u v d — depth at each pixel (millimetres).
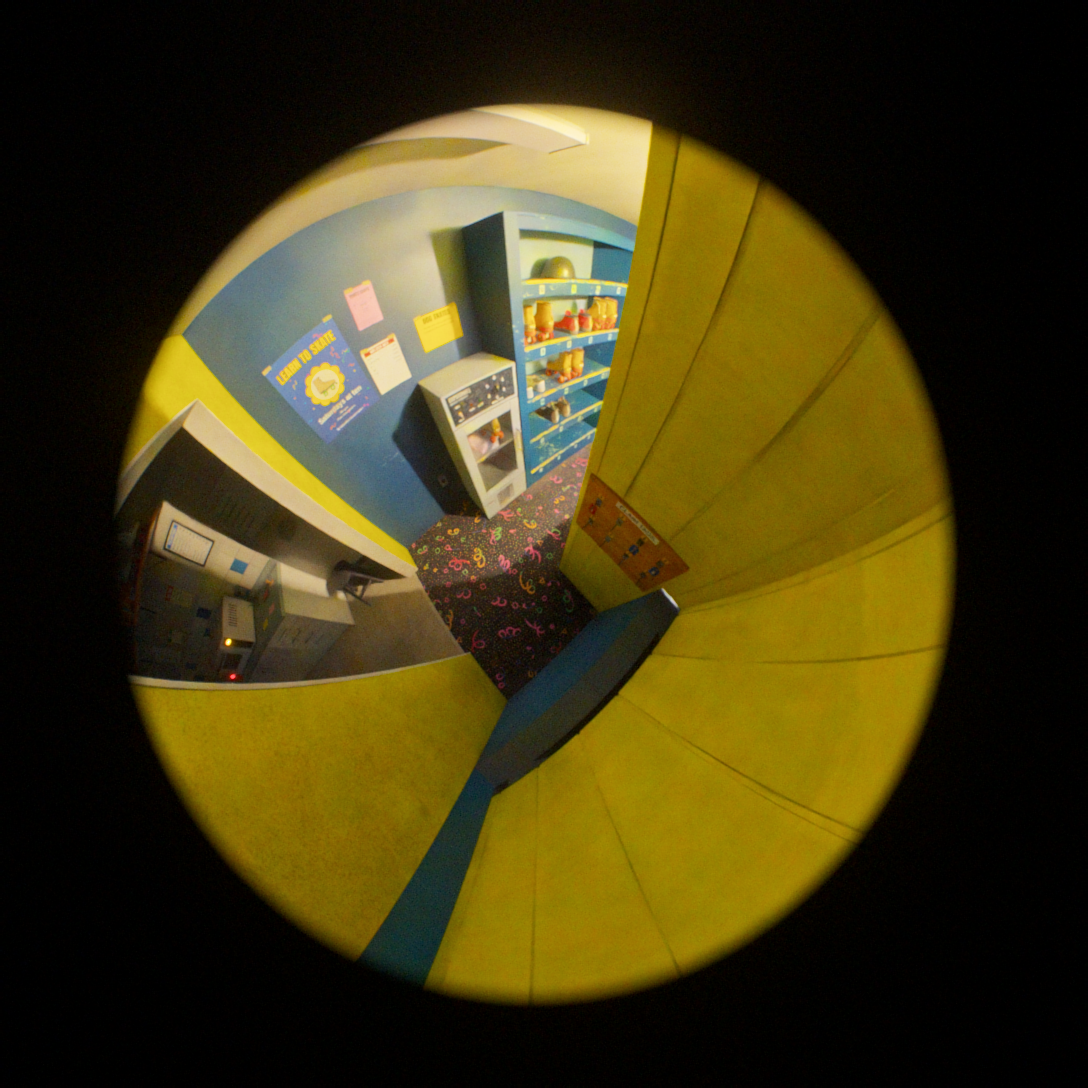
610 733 482
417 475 1527
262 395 331
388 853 134
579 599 1806
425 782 389
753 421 213
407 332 701
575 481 2230
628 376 364
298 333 297
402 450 1267
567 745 585
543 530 2037
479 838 314
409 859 149
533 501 2152
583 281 696
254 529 741
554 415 1707
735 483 319
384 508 1478
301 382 469
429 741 554
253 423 352
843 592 117
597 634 1140
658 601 834
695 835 95
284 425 522
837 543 144
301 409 555
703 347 203
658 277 154
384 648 1668
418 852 178
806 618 182
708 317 155
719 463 325
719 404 250
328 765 204
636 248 128
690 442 356
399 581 1898
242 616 716
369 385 780
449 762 540
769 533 291
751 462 262
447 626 1749
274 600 913
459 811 374
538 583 1865
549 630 1725
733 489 327
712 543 458
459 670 1244
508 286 580
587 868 134
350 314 421
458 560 1957
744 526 345
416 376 950
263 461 412
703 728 254
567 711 702
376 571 1940
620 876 96
